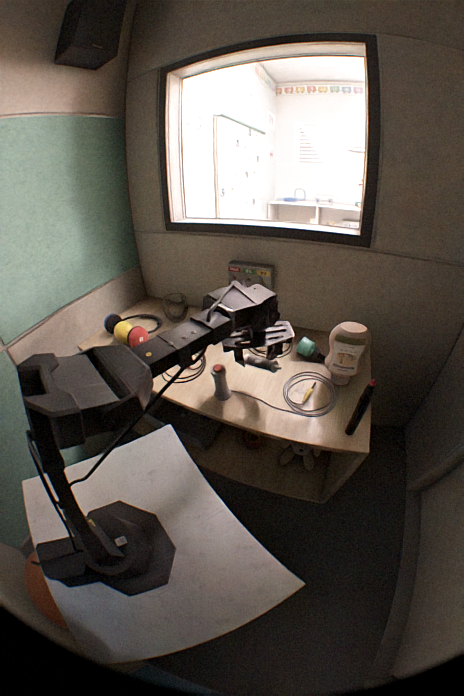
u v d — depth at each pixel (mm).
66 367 162
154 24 462
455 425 488
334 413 488
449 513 340
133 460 380
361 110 2272
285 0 357
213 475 727
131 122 676
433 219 531
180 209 848
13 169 344
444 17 237
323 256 684
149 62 548
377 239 610
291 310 797
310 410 496
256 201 2406
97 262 730
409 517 483
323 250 676
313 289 739
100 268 748
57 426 103
